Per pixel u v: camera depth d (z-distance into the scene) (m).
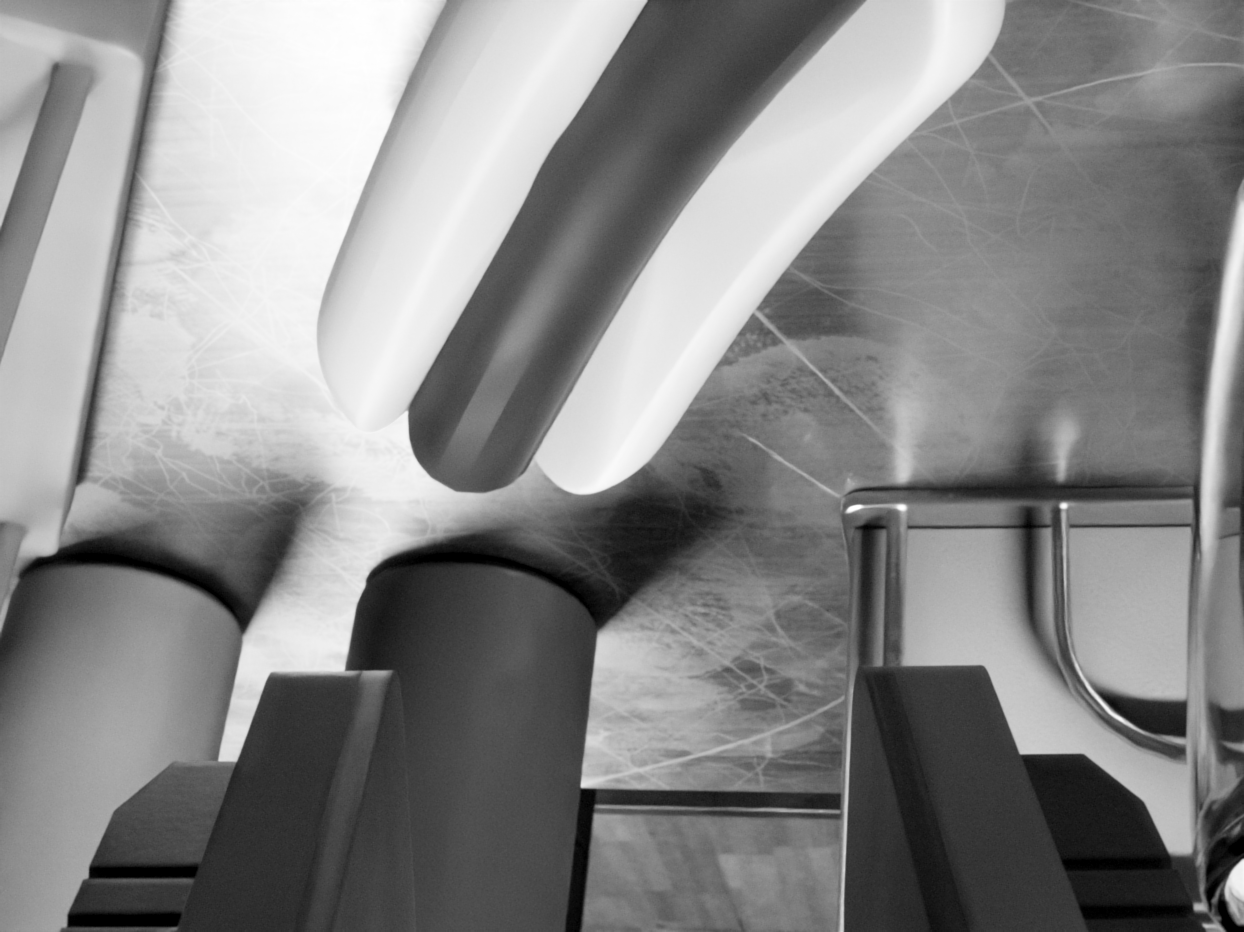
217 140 0.327
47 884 0.417
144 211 0.346
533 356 0.299
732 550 0.431
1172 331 0.348
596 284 0.288
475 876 0.403
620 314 0.301
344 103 0.317
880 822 0.097
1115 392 0.366
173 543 0.454
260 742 0.097
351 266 0.296
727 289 0.283
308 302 0.365
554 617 0.441
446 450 0.316
